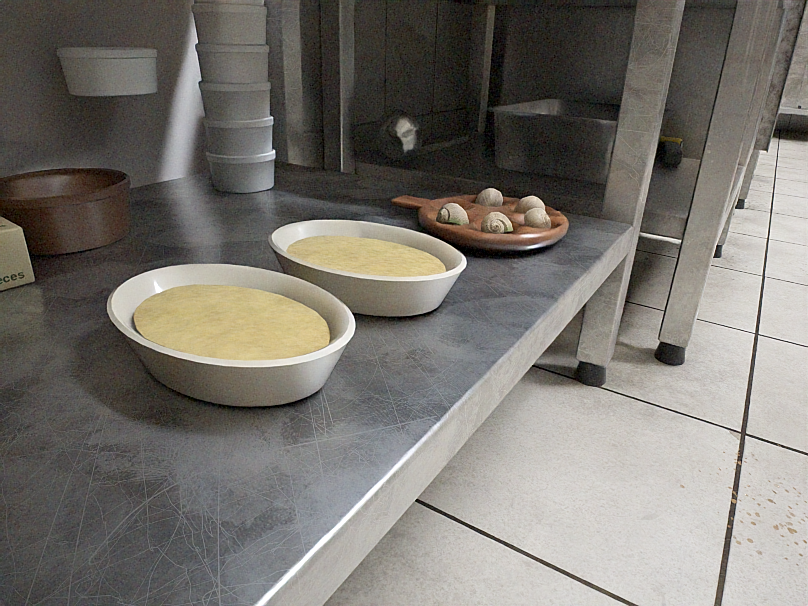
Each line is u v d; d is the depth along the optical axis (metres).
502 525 0.502
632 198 0.610
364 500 0.234
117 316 0.301
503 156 0.955
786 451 0.604
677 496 0.540
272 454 0.256
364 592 0.436
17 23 0.575
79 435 0.263
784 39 1.340
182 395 0.296
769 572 0.459
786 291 1.025
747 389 0.717
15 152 0.606
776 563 0.467
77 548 0.204
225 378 0.269
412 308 0.382
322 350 0.274
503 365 0.341
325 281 0.380
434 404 0.296
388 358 0.338
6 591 0.186
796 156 2.502
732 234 1.345
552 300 0.423
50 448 0.254
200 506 0.226
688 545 0.485
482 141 1.245
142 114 0.722
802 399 0.698
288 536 0.214
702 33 1.126
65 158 0.654
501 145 0.949
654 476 0.565
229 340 0.301
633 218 0.616
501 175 0.921
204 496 0.231
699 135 1.193
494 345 0.356
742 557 0.473
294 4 0.800
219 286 0.367
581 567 0.462
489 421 0.643
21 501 0.224
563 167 0.905
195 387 0.282
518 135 0.924
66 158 0.655
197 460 0.251
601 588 0.444
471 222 0.543
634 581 0.450
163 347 0.272
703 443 0.615
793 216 1.523
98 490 0.232
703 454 0.598
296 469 0.248
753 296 0.999
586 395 0.696
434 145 1.114
